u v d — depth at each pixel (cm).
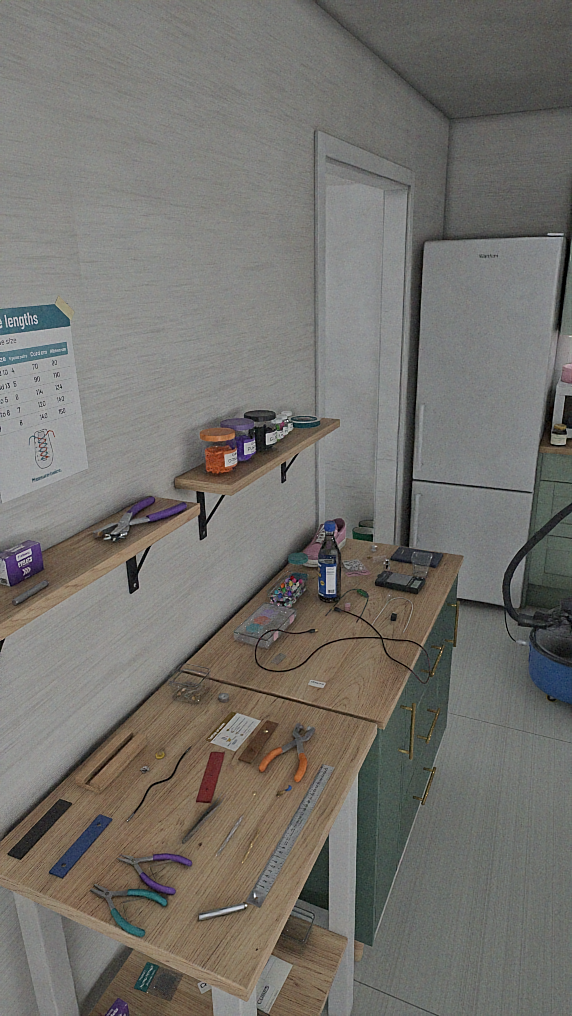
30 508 113.0
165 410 145.6
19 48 99.3
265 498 198.6
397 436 331.2
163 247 137.6
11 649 113.1
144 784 125.3
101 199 119.2
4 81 97.7
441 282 311.9
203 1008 139.8
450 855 210.0
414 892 198.0
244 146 162.0
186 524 159.6
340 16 198.1
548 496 332.0
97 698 136.5
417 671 175.0
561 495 329.3
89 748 136.1
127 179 124.9
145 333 135.7
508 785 237.4
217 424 167.0
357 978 174.6
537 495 334.1
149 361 138.1
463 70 257.9
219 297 160.2
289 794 122.1
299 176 192.1
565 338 358.0
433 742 217.9
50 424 114.7
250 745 134.2
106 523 128.7
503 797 232.1
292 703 147.4
